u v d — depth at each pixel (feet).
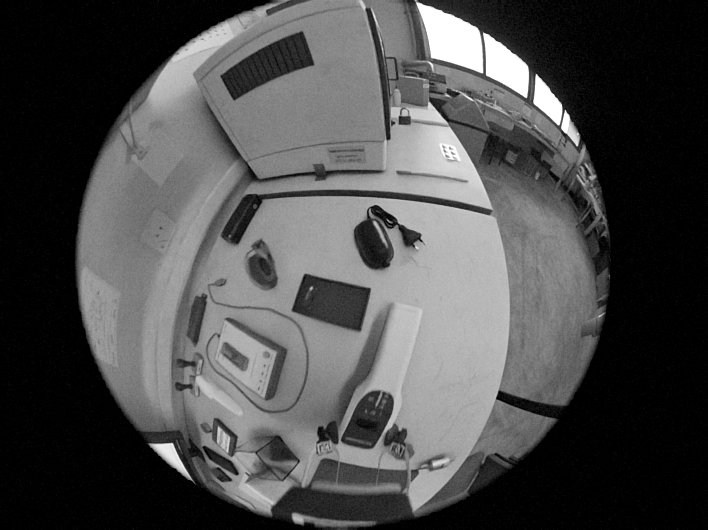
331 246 1.021
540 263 2.421
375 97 0.632
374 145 0.970
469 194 0.993
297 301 0.897
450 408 0.496
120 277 0.361
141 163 0.366
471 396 0.489
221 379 0.763
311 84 0.589
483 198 0.955
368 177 1.228
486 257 0.785
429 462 0.312
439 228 0.930
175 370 0.747
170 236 0.830
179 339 0.899
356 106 0.716
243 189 1.584
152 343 0.586
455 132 2.713
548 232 2.581
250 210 1.252
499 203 3.484
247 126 0.882
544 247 2.505
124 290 0.393
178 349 0.860
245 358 0.697
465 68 1.948
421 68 3.059
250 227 1.263
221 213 1.367
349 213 1.103
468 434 0.356
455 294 0.755
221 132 1.021
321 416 0.614
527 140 3.074
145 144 0.316
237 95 0.589
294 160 1.221
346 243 1.010
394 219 0.968
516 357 1.842
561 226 2.355
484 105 2.364
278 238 1.138
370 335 0.769
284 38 0.229
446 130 1.469
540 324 1.843
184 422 0.512
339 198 1.181
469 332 0.653
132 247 0.479
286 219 1.200
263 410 0.643
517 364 1.747
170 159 0.633
